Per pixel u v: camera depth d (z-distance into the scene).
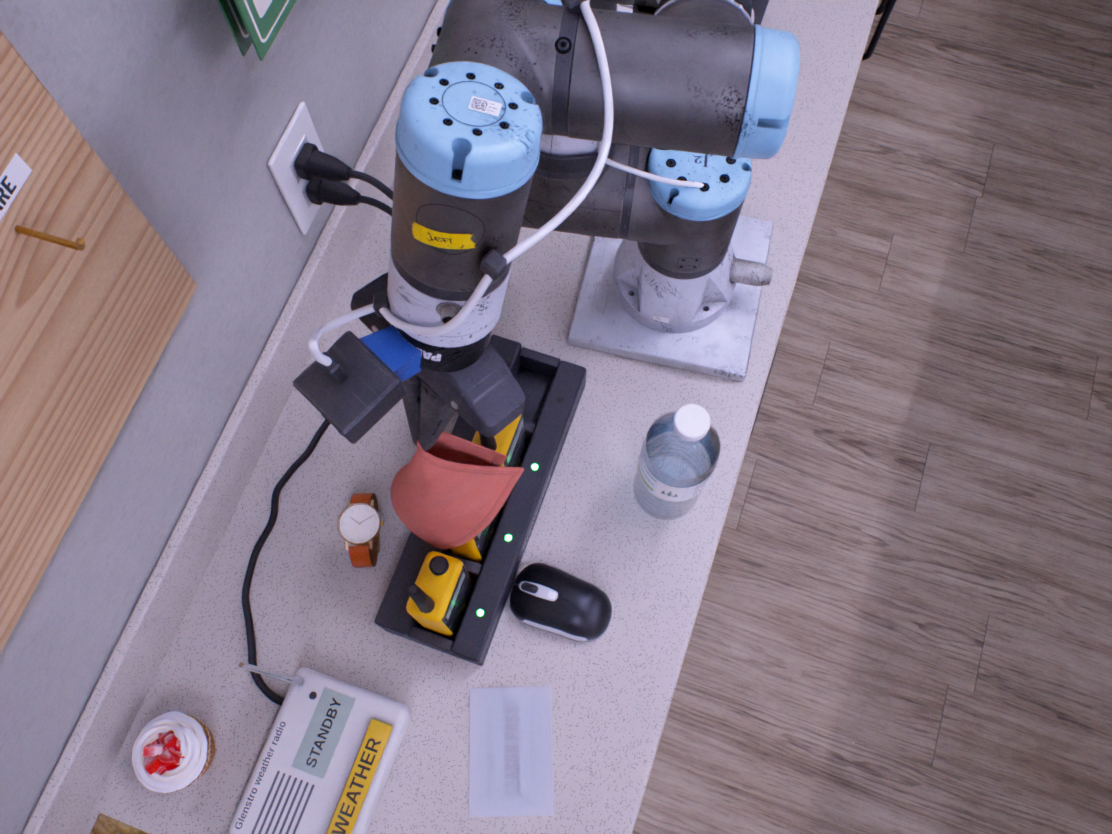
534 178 0.789
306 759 0.805
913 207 2.067
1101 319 1.967
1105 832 1.631
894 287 2.000
